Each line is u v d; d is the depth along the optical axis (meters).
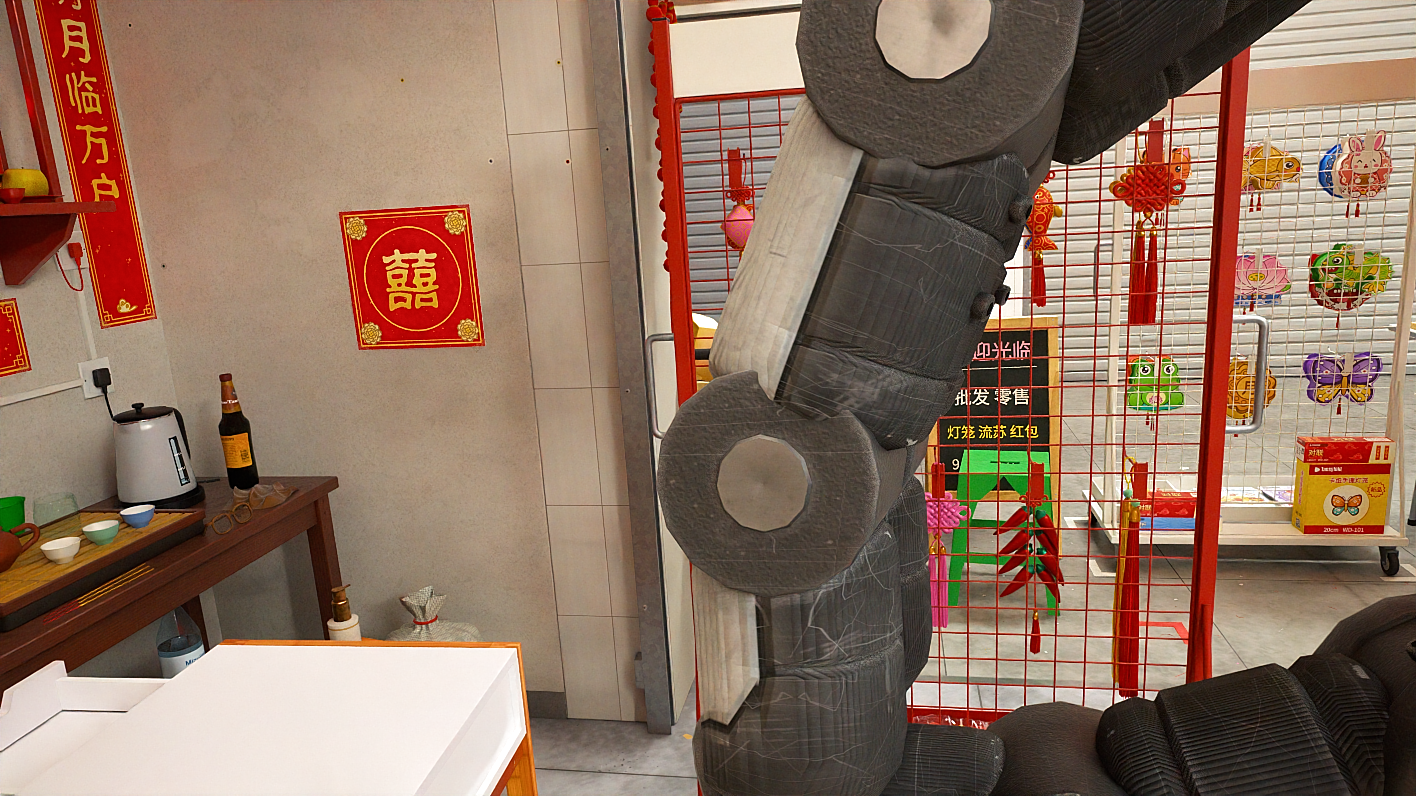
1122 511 1.662
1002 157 0.080
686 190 6.293
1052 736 0.105
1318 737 0.088
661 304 2.345
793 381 0.082
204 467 2.512
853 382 0.081
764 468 0.084
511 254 2.221
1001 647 2.729
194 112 2.282
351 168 2.243
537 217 2.189
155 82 2.282
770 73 1.515
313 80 2.209
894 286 0.080
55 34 2.133
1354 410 5.017
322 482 2.245
